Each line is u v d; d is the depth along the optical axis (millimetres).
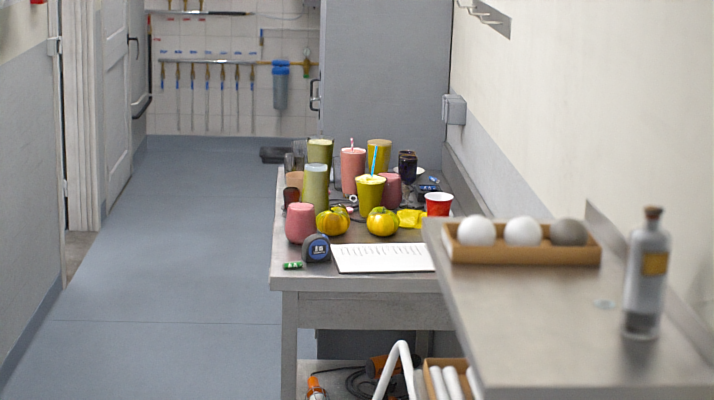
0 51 3742
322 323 2705
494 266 1636
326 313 2698
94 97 5529
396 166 3702
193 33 7391
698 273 1356
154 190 6566
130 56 6711
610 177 1756
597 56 1844
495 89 2799
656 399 1246
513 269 1626
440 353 3733
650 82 1560
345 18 3553
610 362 1300
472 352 1329
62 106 5617
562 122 2085
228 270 5217
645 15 1585
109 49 5980
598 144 1831
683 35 1424
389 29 3571
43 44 4393
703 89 1350
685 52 1416
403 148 3686
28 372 4016
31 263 4269
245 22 7389
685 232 1406
